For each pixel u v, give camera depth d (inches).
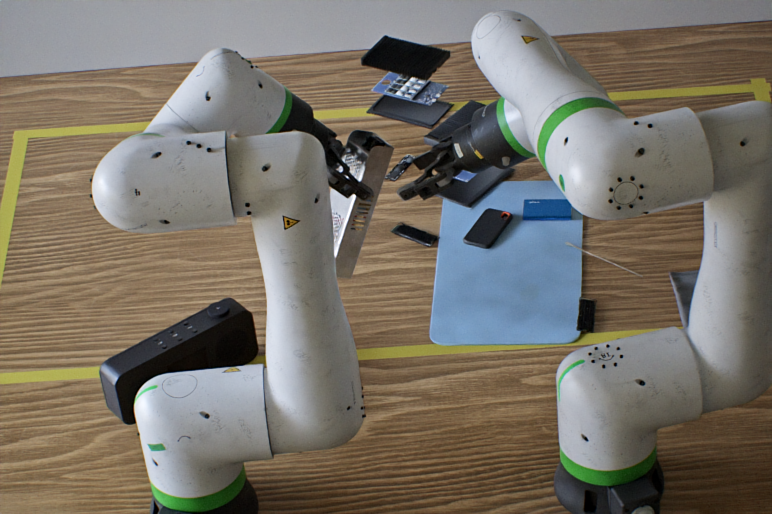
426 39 161.51
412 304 138.37
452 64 159.49
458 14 160.15
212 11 159.73
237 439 118.36
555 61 117.24
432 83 154.44
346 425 119.09
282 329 115.14
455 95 156.32
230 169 108.81
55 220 148.45
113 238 146.33
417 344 135.30
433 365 133.64
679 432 127.23
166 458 119.22
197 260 143.70
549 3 159.63
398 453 127.78
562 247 141.46
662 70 156.72
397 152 151.41
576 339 134.36
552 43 119.82
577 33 161.31
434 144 144.03
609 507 121.43
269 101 126.73
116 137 155.65
